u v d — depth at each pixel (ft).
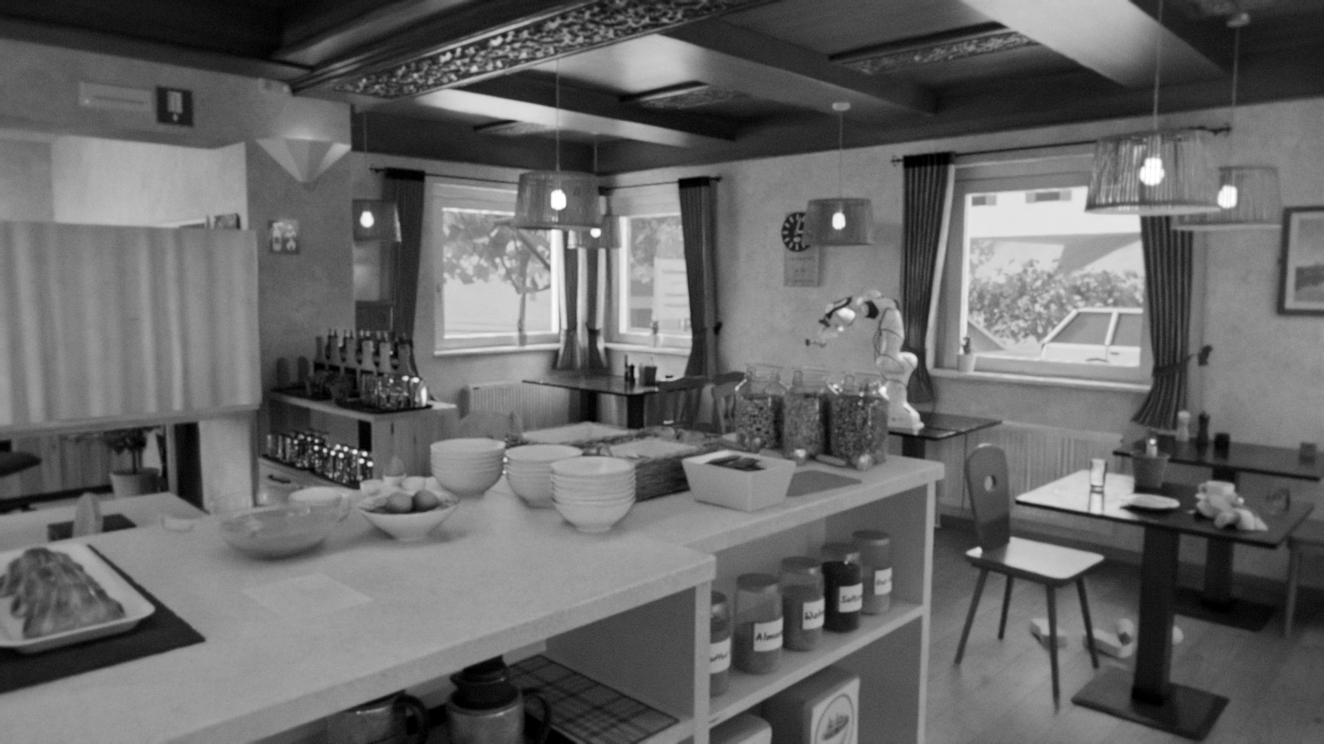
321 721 4.968
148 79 14.188
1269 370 14.331
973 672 11.466
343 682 3.499
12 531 14.823
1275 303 14.214
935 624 13.088
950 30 13.543
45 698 3.299
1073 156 16.324
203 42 13.857
